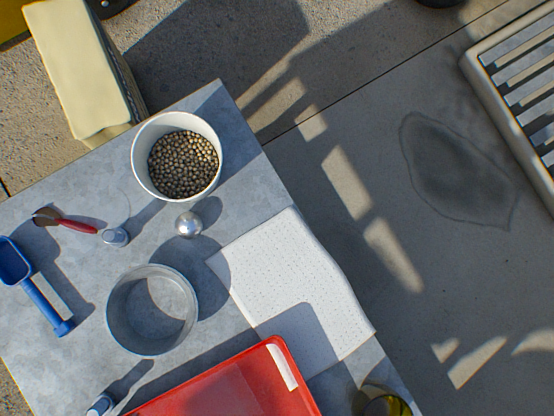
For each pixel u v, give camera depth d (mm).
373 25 1466
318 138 1433
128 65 1415
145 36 1423
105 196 773
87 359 755
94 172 775
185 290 751
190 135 755
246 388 759
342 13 1463
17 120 1385
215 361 766
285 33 1449
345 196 1426
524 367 1423
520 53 1475
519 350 1425
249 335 772
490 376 1415
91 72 979
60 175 772
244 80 1432
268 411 759
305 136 1431
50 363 751
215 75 1428
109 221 771
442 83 1467
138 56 1418
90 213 770
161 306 763
